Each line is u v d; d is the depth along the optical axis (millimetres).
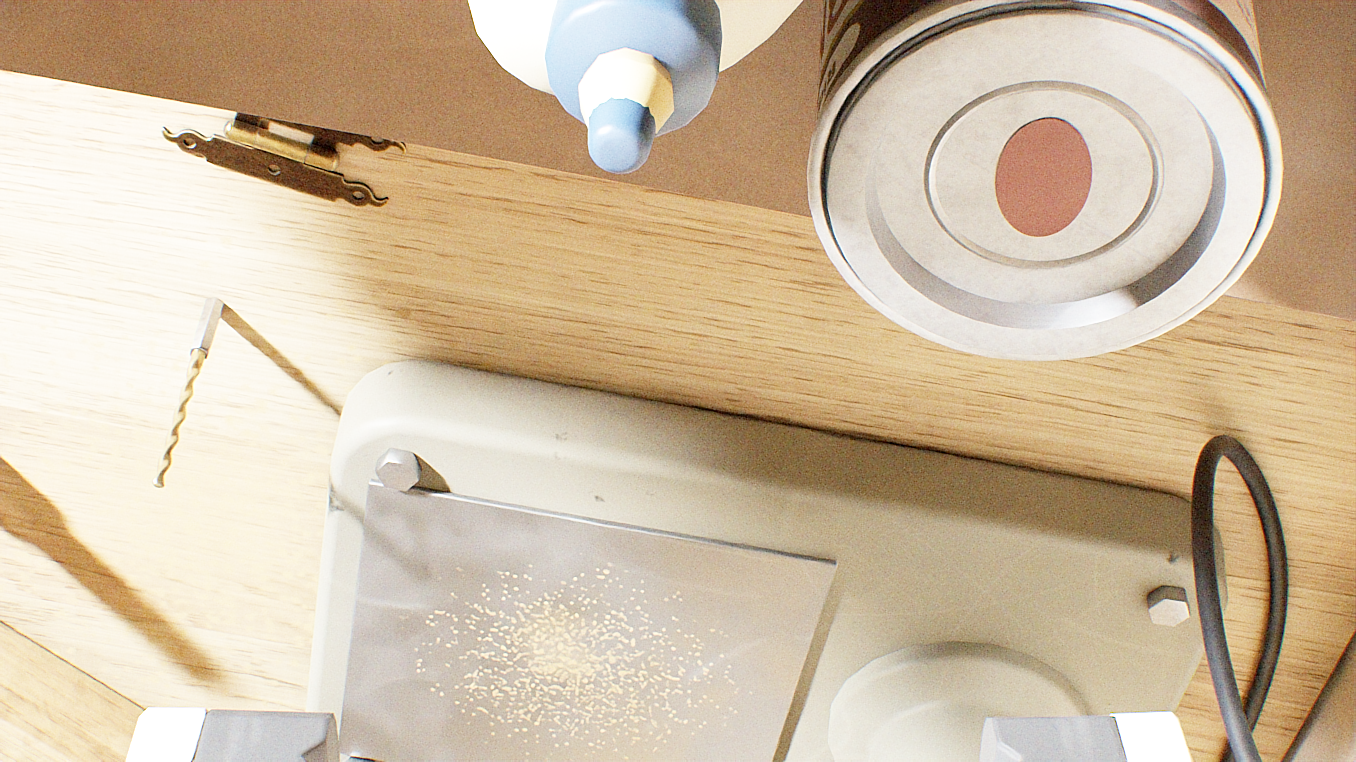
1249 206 445
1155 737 183
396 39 563
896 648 914
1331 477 884
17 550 976
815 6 547
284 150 813
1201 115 434
